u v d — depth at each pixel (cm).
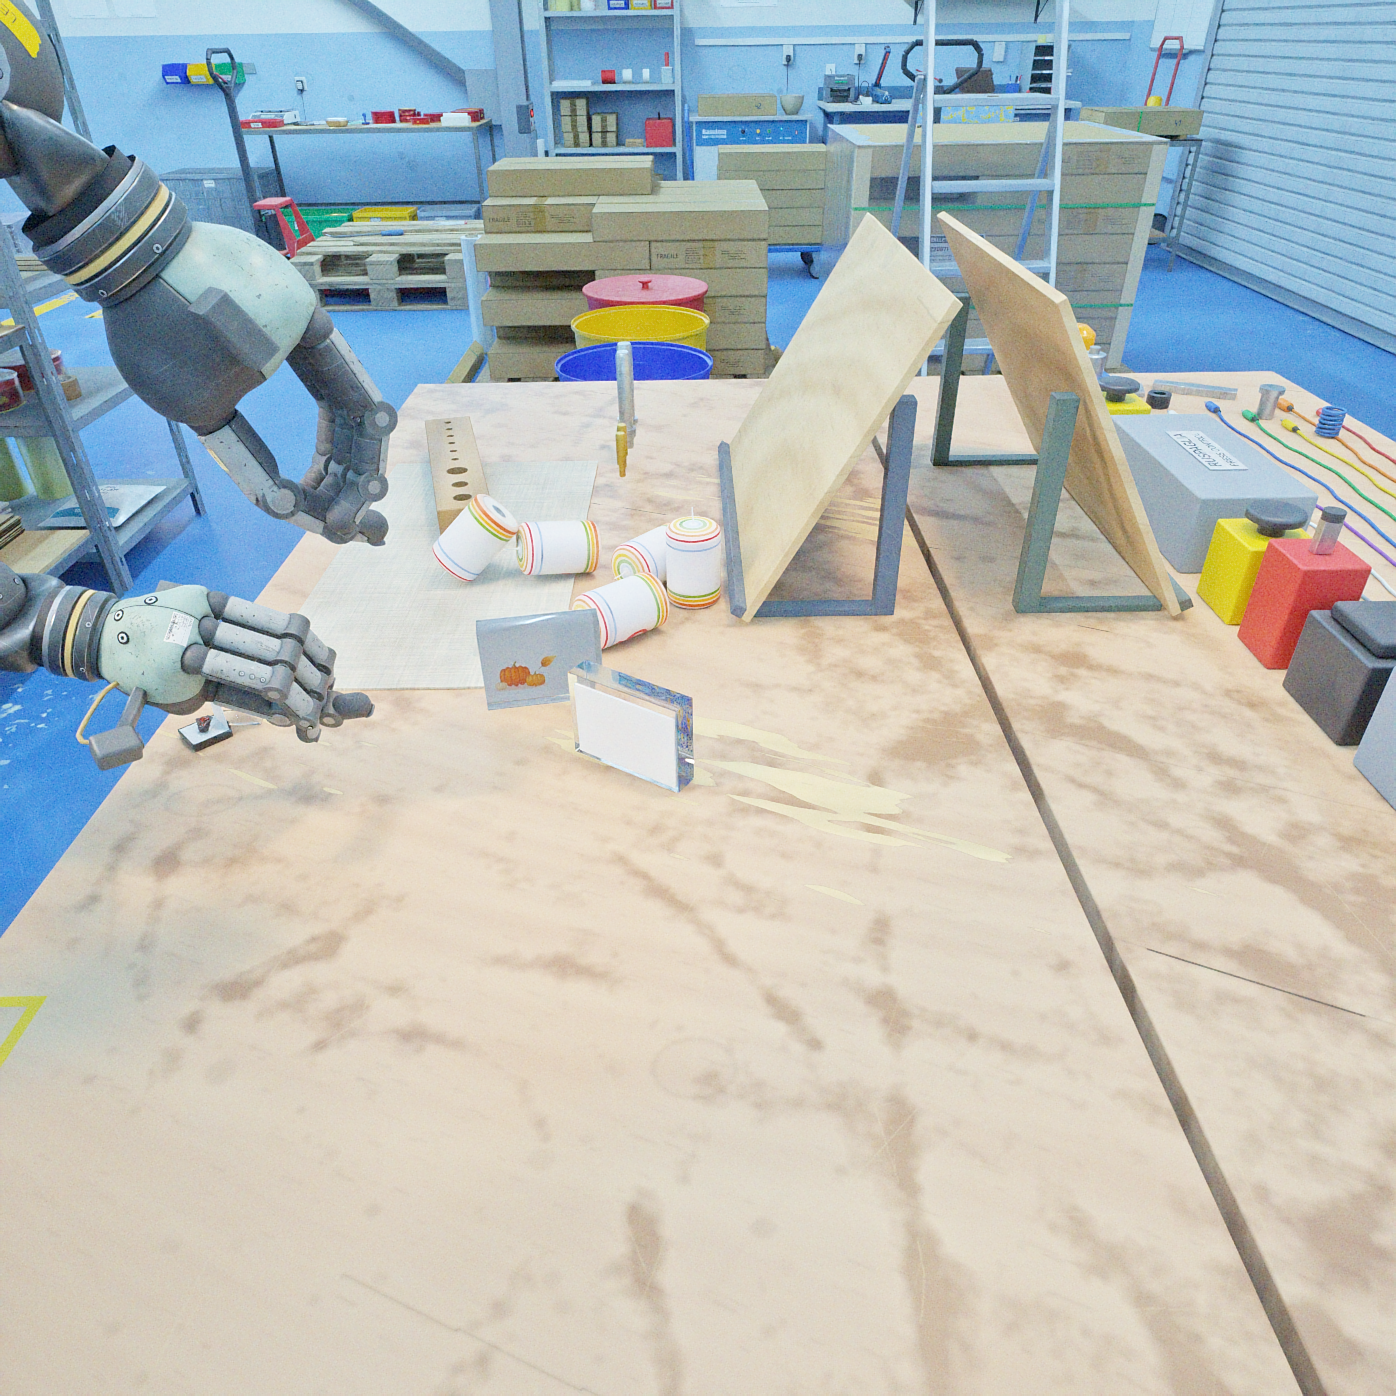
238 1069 55.7
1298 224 534.4
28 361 238.7
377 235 602.0
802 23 744.2
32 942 63.7
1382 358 456.1
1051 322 85.0
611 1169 50.5
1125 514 94.1
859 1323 44.4
